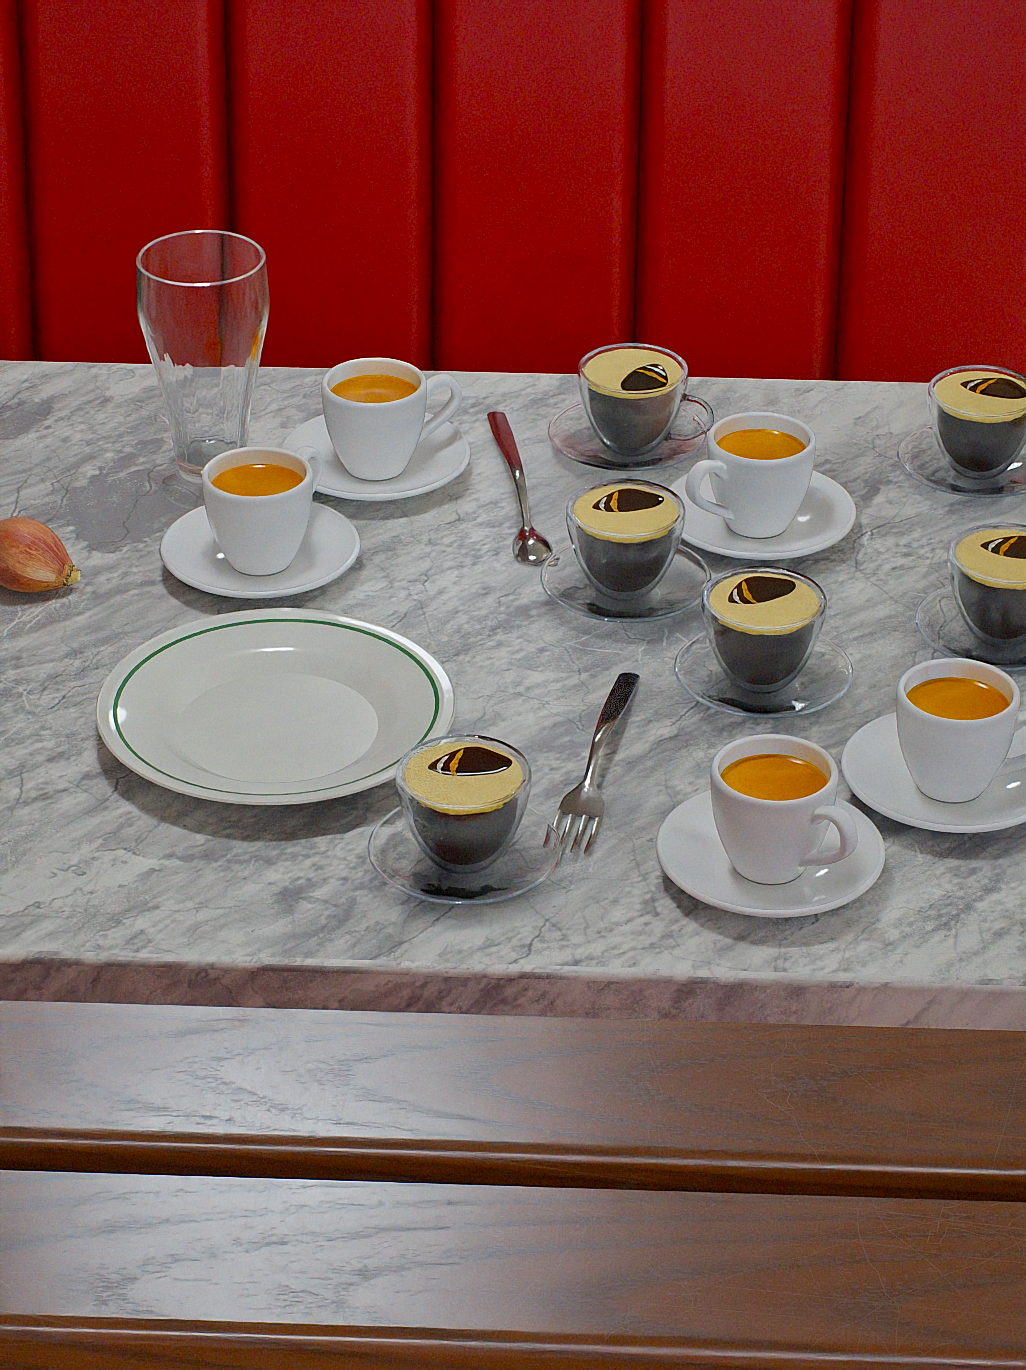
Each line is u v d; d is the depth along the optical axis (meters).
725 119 2.584
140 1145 1.062
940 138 2.584
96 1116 1.069
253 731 1.875
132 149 2.612
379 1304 0.997
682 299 2.643
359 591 2.012
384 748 1.843
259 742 1.865
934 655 1.955
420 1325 0.990
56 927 1.729
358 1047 1.099
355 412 2.073
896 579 2.028
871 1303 0.999
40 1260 1.012
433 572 2.031
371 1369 0.991
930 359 2.655
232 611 1.992
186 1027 1.107
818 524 2.065
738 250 2.626
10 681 1.926
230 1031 1.106
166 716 1.879
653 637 1.970
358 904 1.747
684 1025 1.110
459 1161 1.059
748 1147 1.058
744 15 2.552
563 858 1.783
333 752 1.857
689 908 1.746
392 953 1.712
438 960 1.707
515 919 1.737
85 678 1.929
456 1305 0.997
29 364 2.258
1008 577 1.917
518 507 2.099
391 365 2.120
